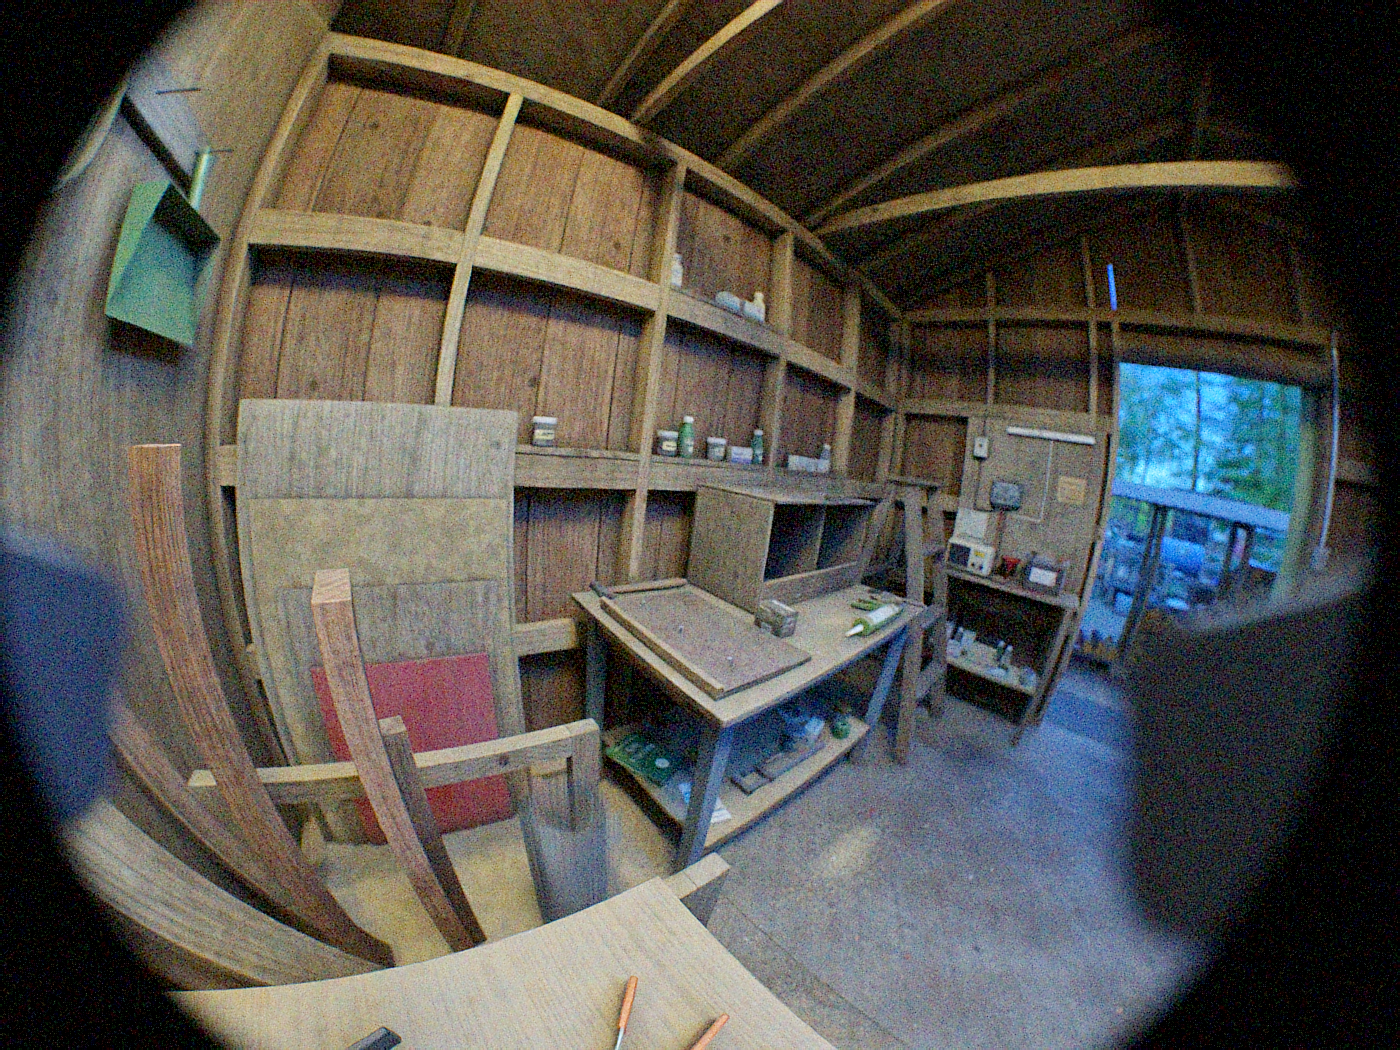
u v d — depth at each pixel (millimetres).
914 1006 384
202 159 196
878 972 502
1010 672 1522
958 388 1973
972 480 1861
